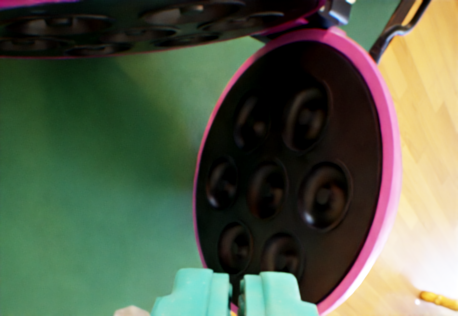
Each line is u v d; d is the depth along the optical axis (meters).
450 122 2.007
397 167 0.294
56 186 0.395
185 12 0.236
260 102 0.401
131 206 0.442
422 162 1.973
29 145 0.375
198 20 0.262
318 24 0.341
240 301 0.087
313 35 0.345
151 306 0.491
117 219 0.437
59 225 0.406
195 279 0.082
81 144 0.398
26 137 0.372
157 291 0.490
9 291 0.398
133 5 0.206
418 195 2.034
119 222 0.439
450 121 2.004
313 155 0.341
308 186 0.353
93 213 0.421
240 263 0.427
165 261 0.485
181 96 0.442
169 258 0.487
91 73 0.388
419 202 2.057
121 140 0.418
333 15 0.333
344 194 0.330
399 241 2.056
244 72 0.403
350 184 0.313
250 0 0.230
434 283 2.379
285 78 0.364
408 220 2.047
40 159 0.382
